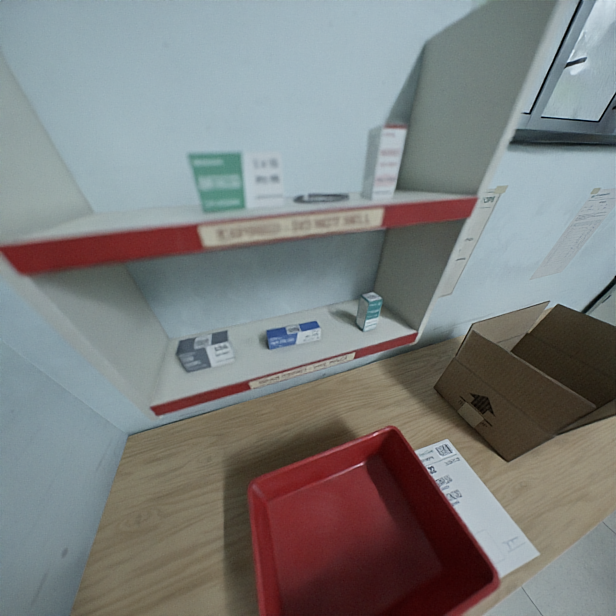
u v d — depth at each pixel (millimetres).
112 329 253
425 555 341
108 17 189
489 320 473
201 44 216
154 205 286
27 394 341
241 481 440
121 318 275
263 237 200
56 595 309
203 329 431
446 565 325
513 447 428
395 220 236
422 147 310
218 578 331
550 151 440
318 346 381
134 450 497
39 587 292
